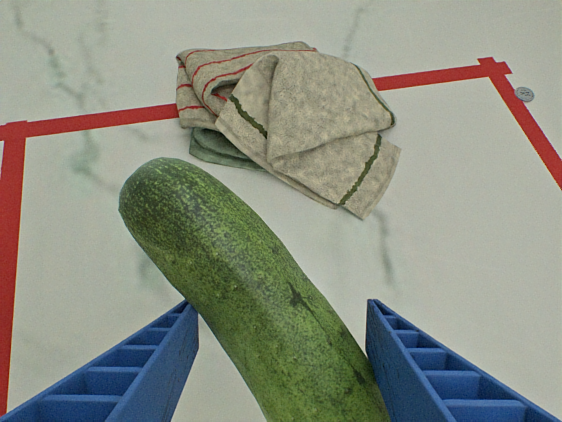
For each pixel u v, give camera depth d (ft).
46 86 1.640
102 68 1.697
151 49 1.761
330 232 1.382
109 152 1.501
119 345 0.375
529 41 1.877
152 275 1.288
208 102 1.367
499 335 1.241
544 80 1.762
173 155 1.506
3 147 1.493
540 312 1.279
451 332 1.240
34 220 1.362
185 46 1.777
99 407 0.288
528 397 1.162
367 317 0.511
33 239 1.330
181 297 1.259
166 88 1.659
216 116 1.435
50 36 1.775
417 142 1.577
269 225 1.386
